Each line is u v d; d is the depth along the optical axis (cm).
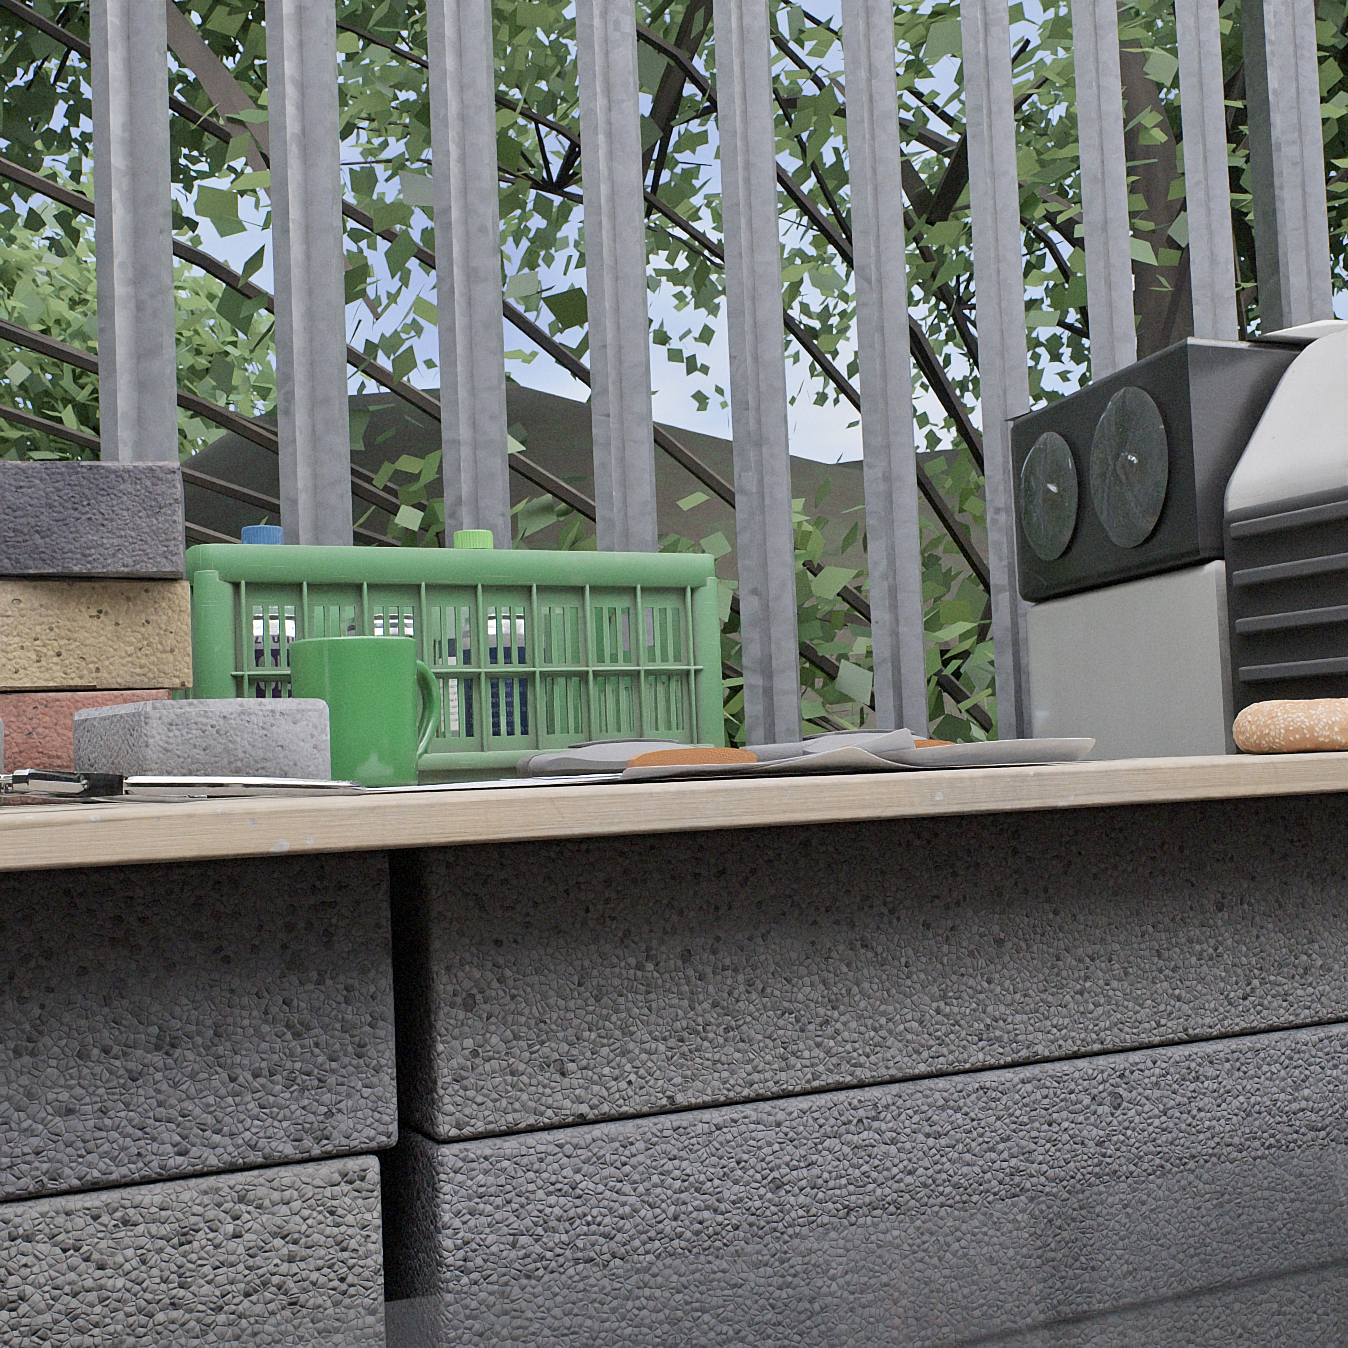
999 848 68.9
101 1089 54.2
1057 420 158.1
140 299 155.7
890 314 189.3
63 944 54.0
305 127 163.4
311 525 160.7
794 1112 64.0
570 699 130.4
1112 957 70.9
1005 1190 67.7
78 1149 53.8
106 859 49.8
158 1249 54.6
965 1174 67.0
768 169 183.3
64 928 54.0
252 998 56.3
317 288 162.5
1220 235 210.1
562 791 56.1
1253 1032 74.2
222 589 118.5
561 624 159.6
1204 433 136.3
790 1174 63.8
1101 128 203.9
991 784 62.9
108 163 154.5
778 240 184.2
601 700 154.1
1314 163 217.3
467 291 168.9
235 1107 55.9
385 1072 58.0
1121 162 203.6
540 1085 60.2
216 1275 55.2
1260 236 223.5
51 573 99.7
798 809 59.5
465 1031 59.2
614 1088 61.3
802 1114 64.2
